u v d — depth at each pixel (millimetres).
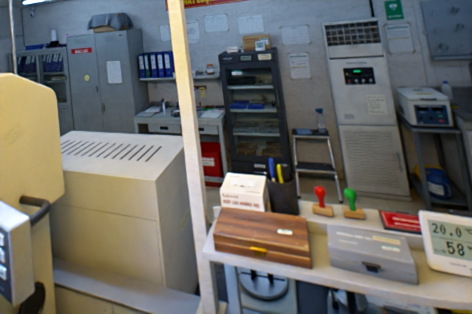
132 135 1595
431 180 2740
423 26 3170
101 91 4270
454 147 2771
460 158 2589
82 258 1218
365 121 3091
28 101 960
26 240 644
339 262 690
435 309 1089
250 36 3675
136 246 1122
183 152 1372
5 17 5258
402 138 3166
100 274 1112
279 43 3755
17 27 5457
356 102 3128
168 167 1214
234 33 3985
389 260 649
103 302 1016
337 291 1217
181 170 1325
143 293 1013
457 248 643
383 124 3028
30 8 5364
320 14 3578
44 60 4857
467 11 3022
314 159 3556
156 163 1236
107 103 4225
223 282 1316
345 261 685
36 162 954
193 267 1302
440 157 3036
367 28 3273
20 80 944
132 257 1127
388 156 2986
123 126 4111
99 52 4303
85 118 4368
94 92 4318
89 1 4943
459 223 650
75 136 1675
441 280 631
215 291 912
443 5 3099
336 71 3210
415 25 3205
